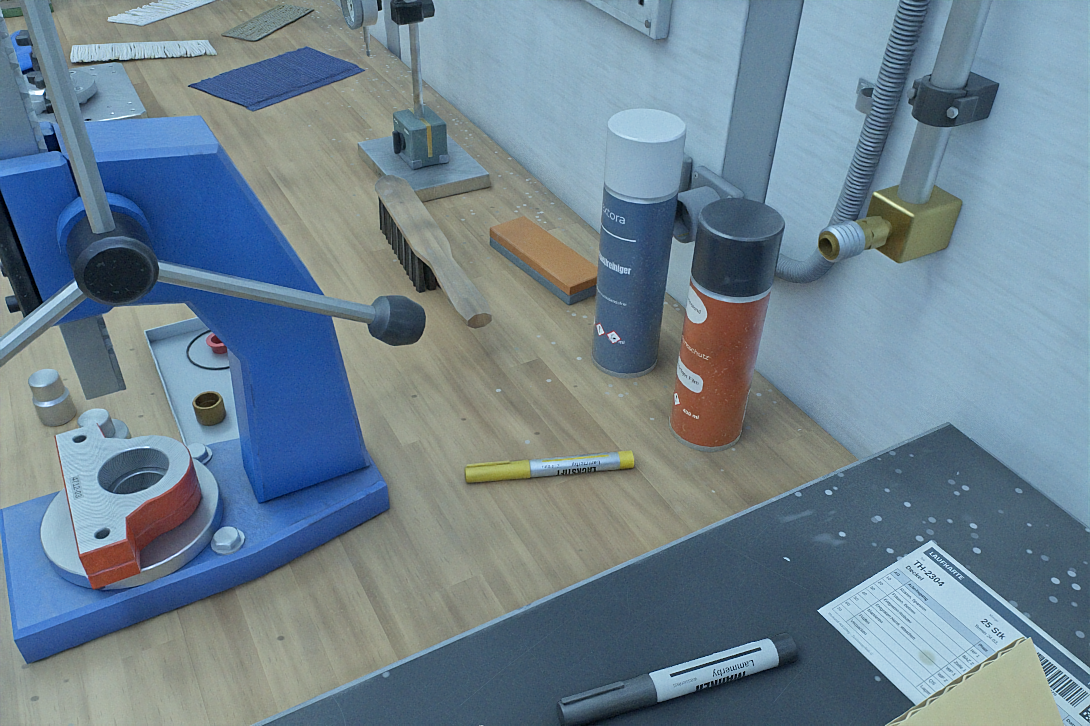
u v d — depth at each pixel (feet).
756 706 1.677
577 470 2.566
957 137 2.085
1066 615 1.852
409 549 2.363
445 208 3.756
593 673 1.722
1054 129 1.878
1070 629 1.825
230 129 4.291
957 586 1.899
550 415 2.780
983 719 0.869
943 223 2.120
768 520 2.031
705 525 2.451
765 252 2.268
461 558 2.344
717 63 2.742
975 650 1.779
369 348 3.016
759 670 1.711
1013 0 1.876
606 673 1.722
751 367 2.529
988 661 0.894
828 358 2.681
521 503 2.497
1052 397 2.060
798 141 2.536
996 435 2.227
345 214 3.698
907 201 2.093
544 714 1.654
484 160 4.105
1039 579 1.921
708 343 2.447
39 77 3.644
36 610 2.053
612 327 2.824
